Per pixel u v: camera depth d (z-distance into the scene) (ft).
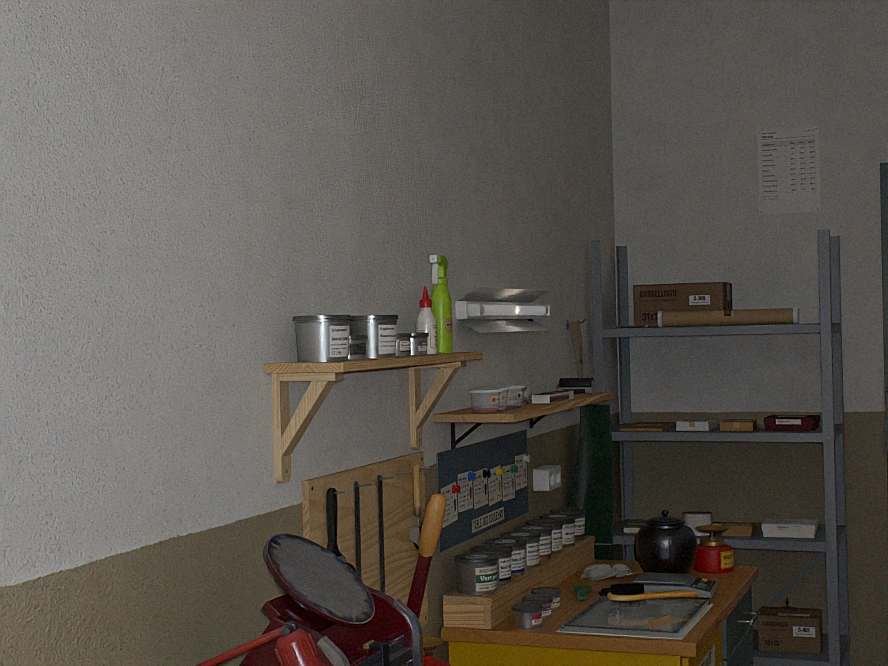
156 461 7.029
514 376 12.676
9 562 5.941
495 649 10.542
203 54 7.559
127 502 6.779
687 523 14.999
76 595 6.379
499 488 12.149
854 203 15.498
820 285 14.261
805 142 15.670
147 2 7.049
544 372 13.591
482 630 10.547
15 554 5.979
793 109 15.723
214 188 7.636
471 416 10.586
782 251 15.788
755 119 15.877
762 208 15.851
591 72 15.600
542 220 13.640
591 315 15.370
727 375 16.031
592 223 15.500
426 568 7.698
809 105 15.660
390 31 10.068
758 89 15.861
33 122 6.159
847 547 15.578
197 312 7.436
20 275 6.049
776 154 15.787
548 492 13.628
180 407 7.254
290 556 7.181
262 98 8.188
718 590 11.877
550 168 13.948
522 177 13.044
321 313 8.876
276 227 8.318
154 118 7.083
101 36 6.663
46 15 6.267
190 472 7.334
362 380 9.460
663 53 16.249
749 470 15.956
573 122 14.823
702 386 16.137
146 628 6.914
